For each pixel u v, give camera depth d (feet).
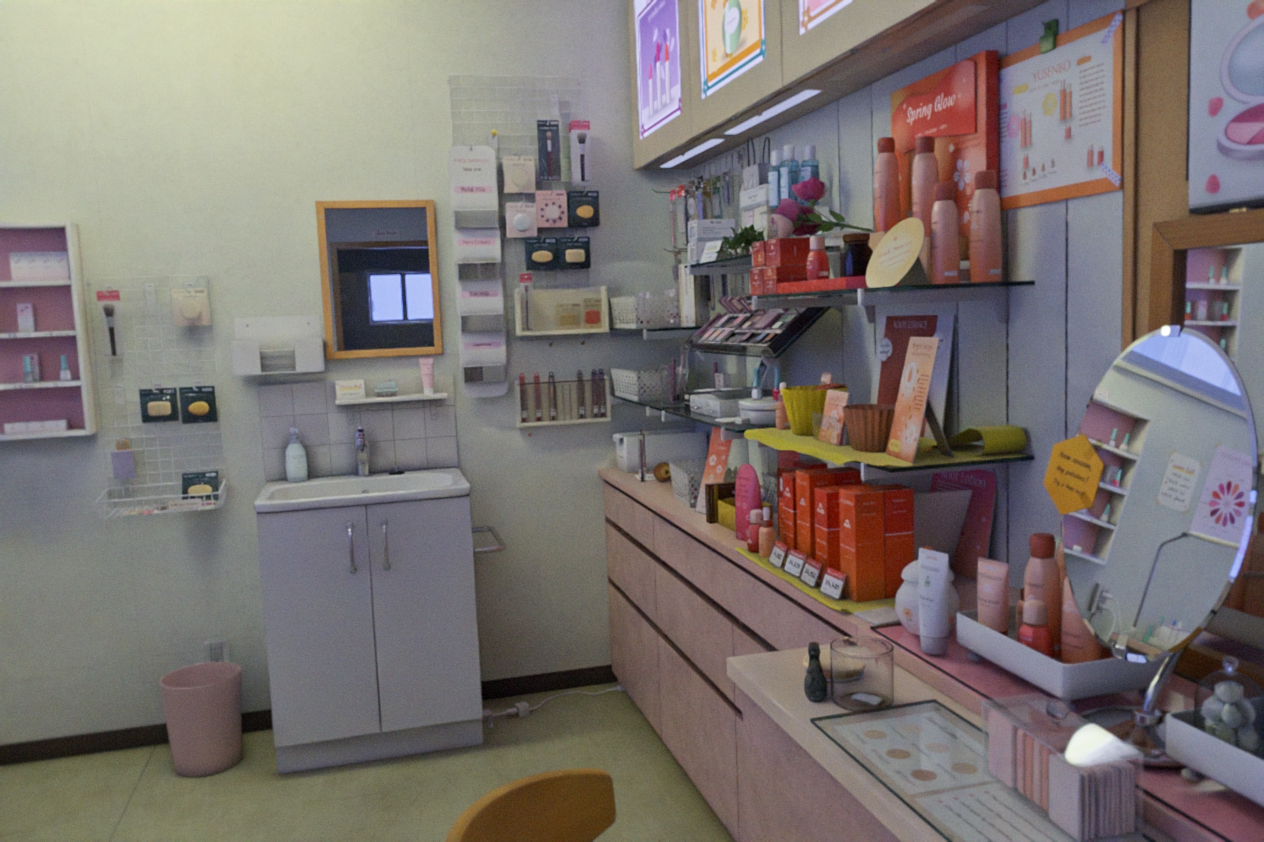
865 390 7.602
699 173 10.753
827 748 4.109
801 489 6.554
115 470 9.851
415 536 9.477
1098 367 5.181
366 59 10.248
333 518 9.268
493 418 10.914
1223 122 4.306
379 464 10.625
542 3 10.654
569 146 10.814
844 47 6.264
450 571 9.593
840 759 4.003
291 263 10.237
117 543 10.049
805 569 6.298
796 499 6.635
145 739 10.258
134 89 9.724
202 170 9.945
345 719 9.461
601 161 10.969
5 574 9.812
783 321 7.751
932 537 6.248
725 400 8.348
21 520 9.806
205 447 10.182
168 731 9.567
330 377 10.436
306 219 10.237
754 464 9.888
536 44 10.676
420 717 9.644
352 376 10.492
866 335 7.531
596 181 10.975
